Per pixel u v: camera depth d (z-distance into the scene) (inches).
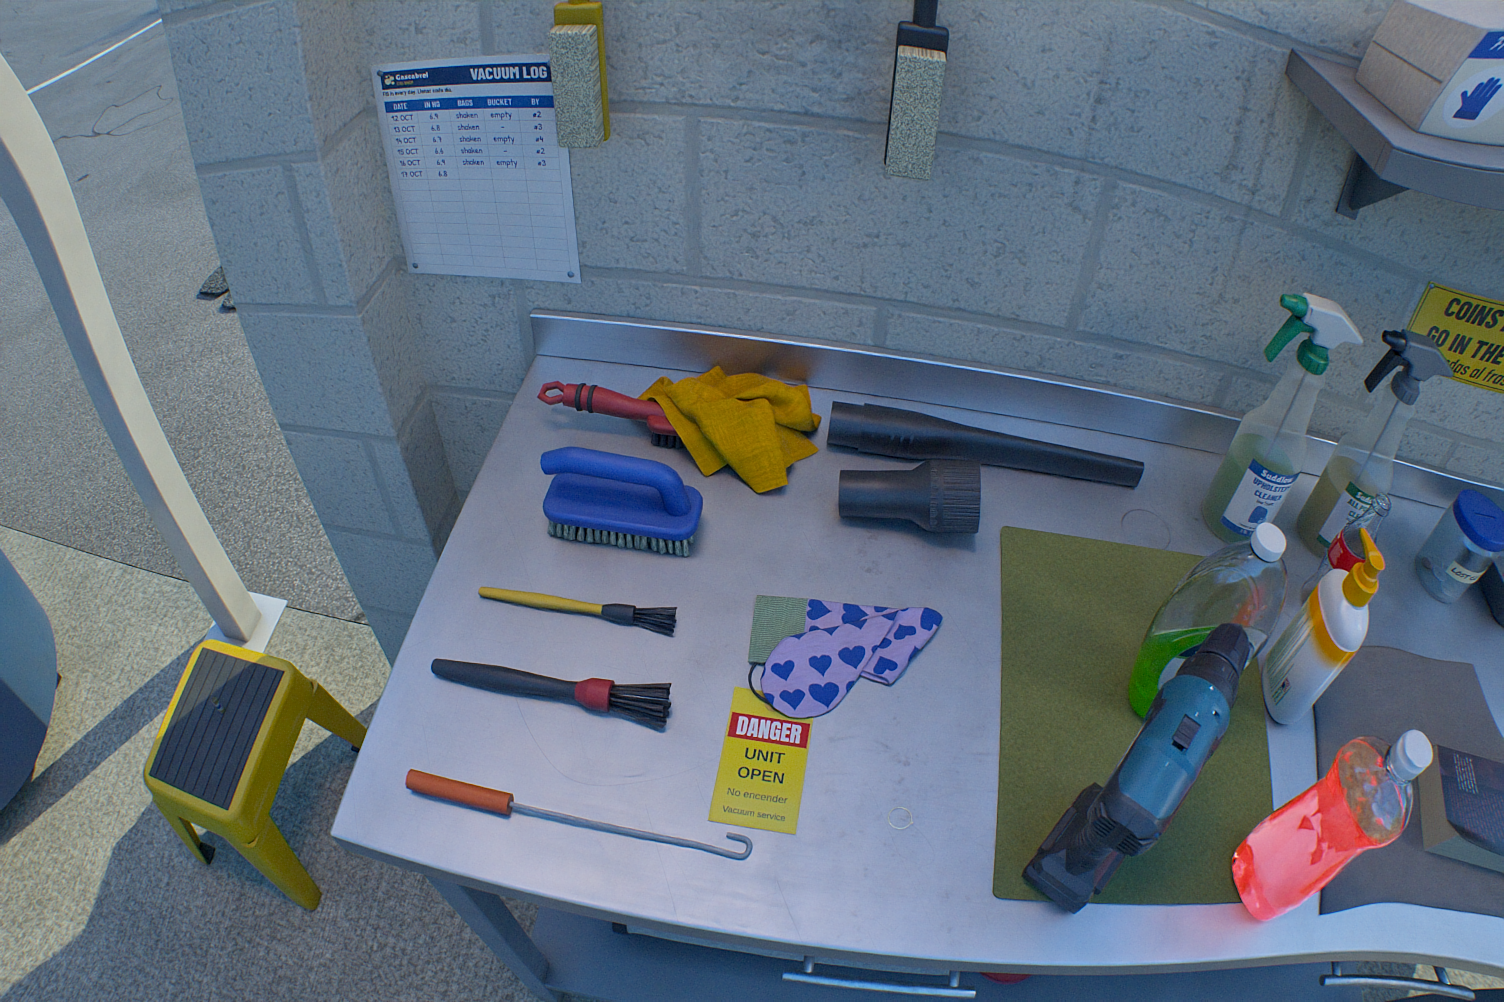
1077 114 28.70
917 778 28.52
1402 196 26.05
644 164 34.05
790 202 34.29
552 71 28.75
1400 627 31.63
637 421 38.99
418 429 45.41
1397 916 23.30
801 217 34.72
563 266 38.39
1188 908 24.84
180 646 71.88
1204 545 34.76
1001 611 32.74
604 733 29.56
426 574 51.63
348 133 32.61
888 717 29.99
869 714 30.07
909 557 34.35
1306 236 29.22
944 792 28.17
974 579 33.69
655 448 37.95
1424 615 31.98
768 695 30.23
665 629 32.15
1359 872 24.51
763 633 32.01
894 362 38.53
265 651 72.07
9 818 58.09
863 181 32.96
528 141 33.81
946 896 25.85
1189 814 26.97
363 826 27.00
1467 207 25.45
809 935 25.17
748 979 49.02
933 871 26.41
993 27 26.92
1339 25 22.23
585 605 32.30
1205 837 26.34
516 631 32.10
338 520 49.30
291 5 25.50
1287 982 45.26
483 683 30.19
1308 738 28.57
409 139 34.29
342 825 26.96
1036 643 31.66
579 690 29.66
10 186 36.59
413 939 56.90
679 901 25.88
